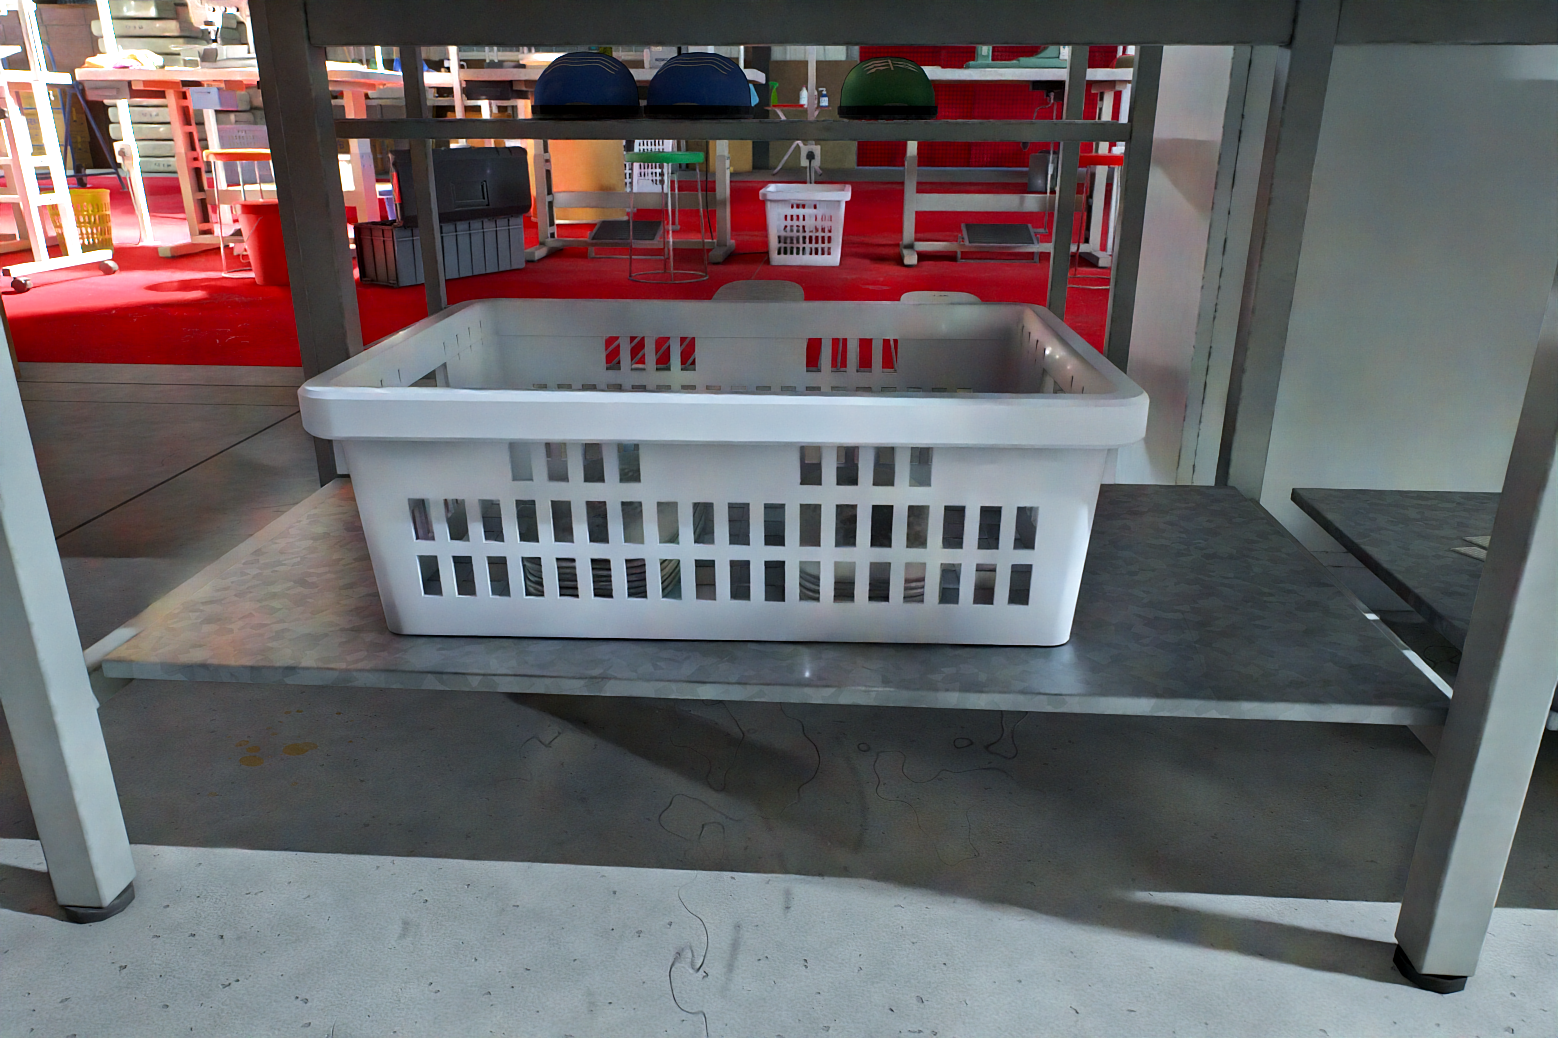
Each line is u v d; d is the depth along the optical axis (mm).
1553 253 1211
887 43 1069
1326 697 757
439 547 810
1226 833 945
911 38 1066
